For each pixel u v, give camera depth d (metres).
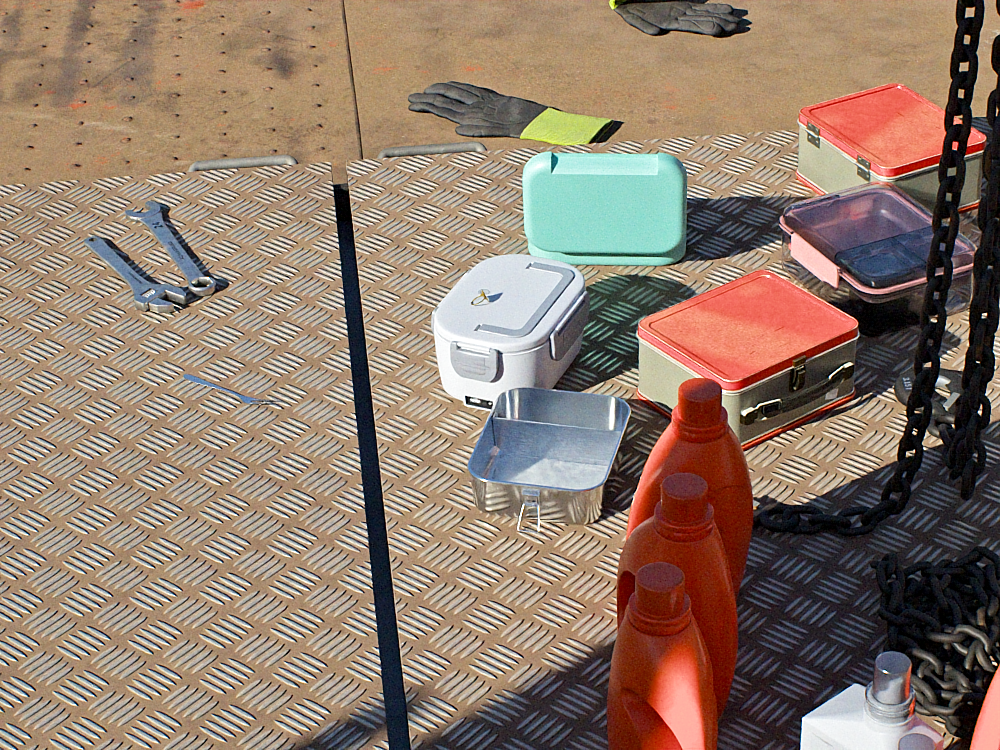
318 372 3.135
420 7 4.408
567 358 3.094
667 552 2.433
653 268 3.336
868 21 4.308
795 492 2.885
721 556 2.443
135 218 3.480
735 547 2.646
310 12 4.402
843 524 2.797
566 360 3.092
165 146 3.971
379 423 3.032
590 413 2.984
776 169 3.569
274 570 2.783
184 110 4.080
